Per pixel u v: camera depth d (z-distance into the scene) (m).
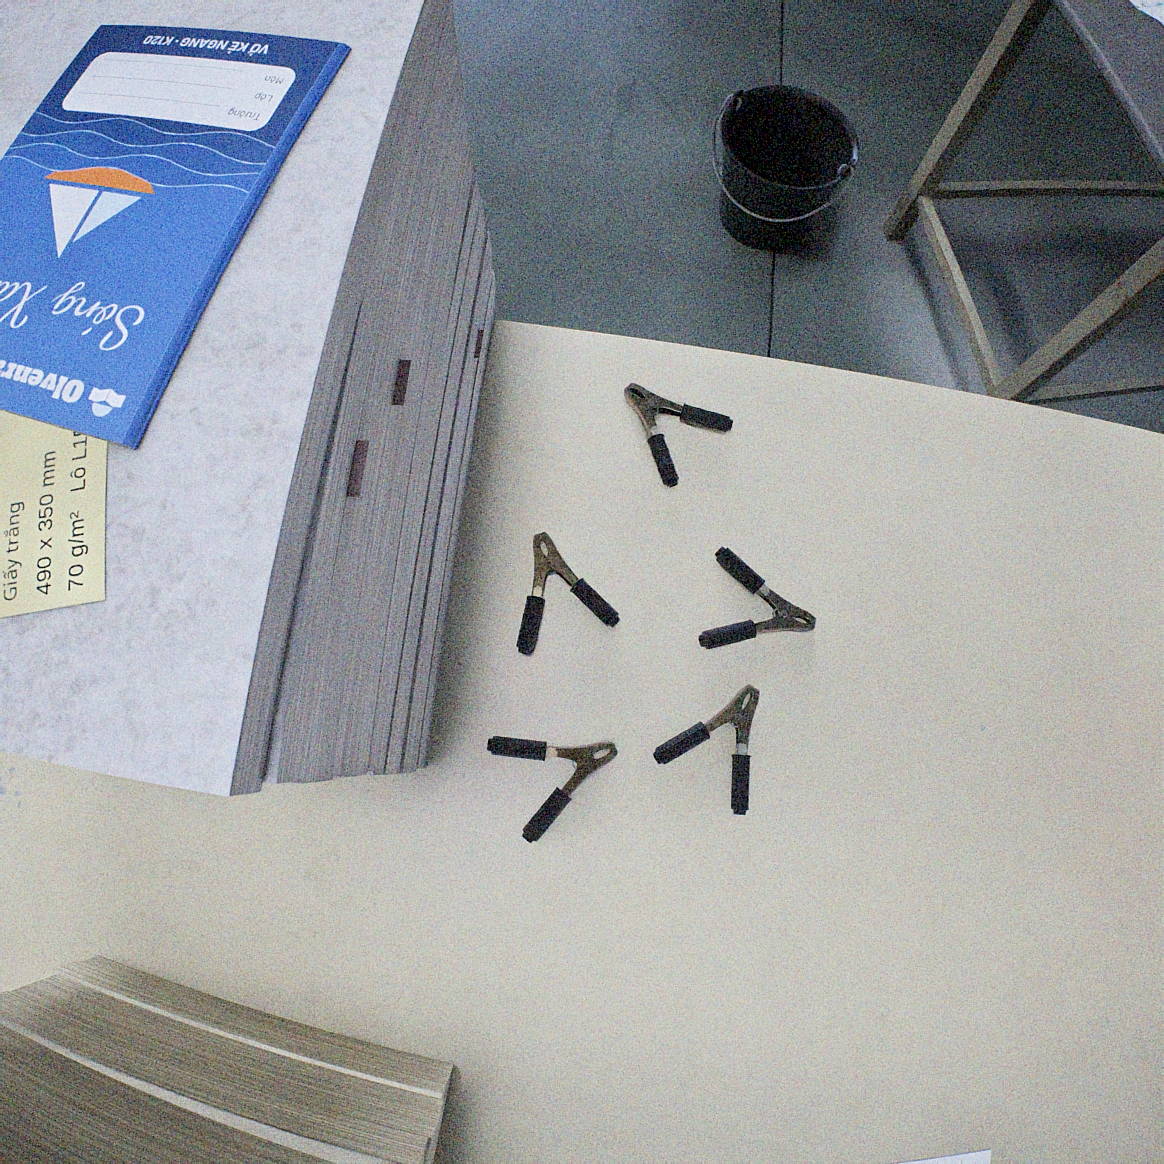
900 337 1.647
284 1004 0.615
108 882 0.634
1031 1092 0.602
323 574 0.329
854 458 0.750
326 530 0.328
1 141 0.332
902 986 0.628
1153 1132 0.586
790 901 0.646
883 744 0.681
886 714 0.688
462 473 0.680
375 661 0.439
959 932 0.640
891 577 0.720
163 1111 0.419
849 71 1.854
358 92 0.337
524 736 0.677
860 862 0.655
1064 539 0.734
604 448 0.746
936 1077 0.607
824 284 1.676
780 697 0.690
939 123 1.818
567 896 0.644
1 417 0.292
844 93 1.831
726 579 0.716
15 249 0.310
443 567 0.642
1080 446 0.761
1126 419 1.615
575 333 0.777
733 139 1.572
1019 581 0.722
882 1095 0.604
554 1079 0.605
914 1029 0.618
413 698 0.561
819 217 1.723
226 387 0.297
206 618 0.274
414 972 0.625
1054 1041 0.614
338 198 0.321
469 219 0.584
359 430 0.363
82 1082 0.413
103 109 0.331
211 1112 0.433
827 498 0.739
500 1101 0.600
